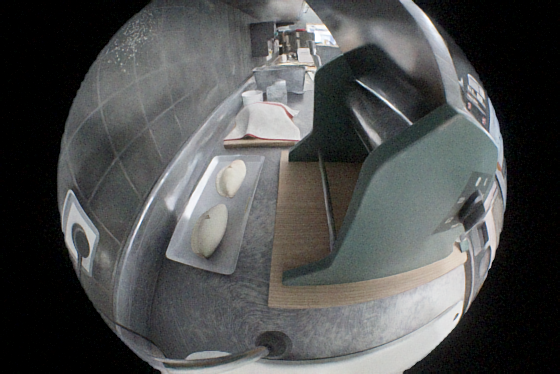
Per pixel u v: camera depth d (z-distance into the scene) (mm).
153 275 239
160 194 296
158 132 303
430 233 135
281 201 362
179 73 332
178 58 306
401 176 87
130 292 160
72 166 80
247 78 966
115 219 186
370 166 93
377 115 184
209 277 267
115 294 123
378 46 112
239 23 653
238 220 355
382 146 89
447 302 152
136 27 99
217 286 256
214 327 200
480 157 64
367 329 184
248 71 971
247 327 205
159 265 265
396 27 59
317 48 2984
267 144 537
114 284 139
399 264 191
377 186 93
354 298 215
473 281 444
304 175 414
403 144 78
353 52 198
